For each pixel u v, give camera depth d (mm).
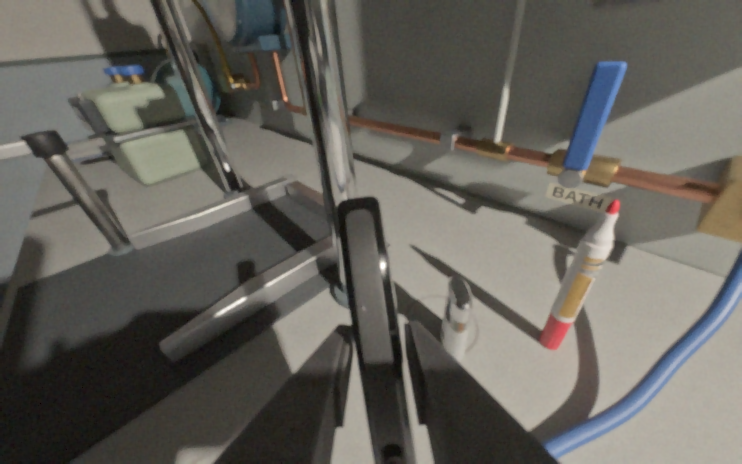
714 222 229
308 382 66
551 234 370
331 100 185
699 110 254
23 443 209
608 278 301
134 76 552
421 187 513
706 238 287
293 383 66
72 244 443
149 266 374
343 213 88
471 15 358
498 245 360
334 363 73
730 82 235
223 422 213
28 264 407
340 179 217
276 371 244
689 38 241
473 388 61
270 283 294
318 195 453
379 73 510
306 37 165
